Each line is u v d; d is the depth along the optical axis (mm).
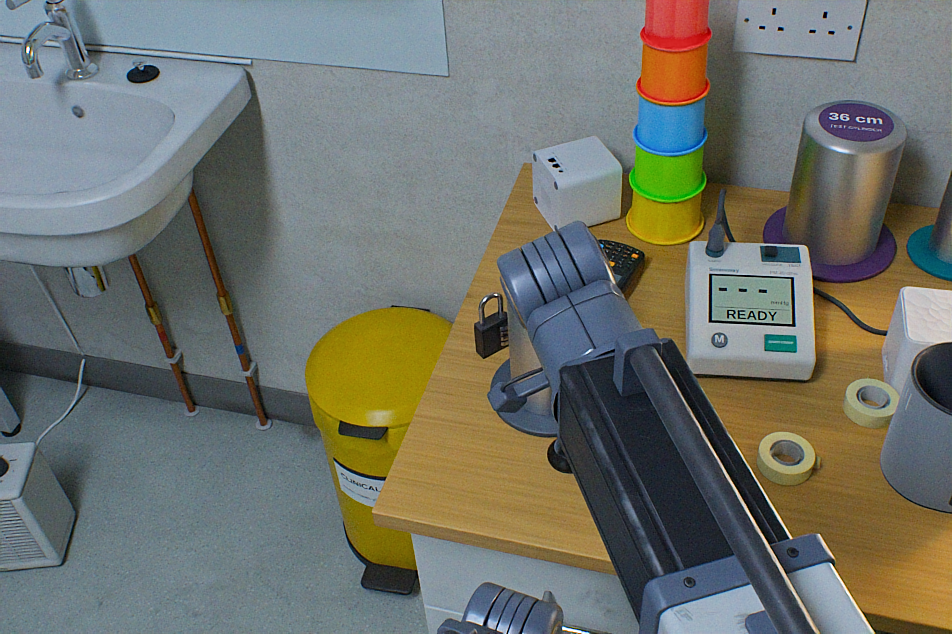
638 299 1204
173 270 1849
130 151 1500
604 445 508
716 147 1358
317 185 1606
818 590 435
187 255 1809
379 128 1493
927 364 949
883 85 1234
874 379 1061
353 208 1618
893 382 1049
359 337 1591
